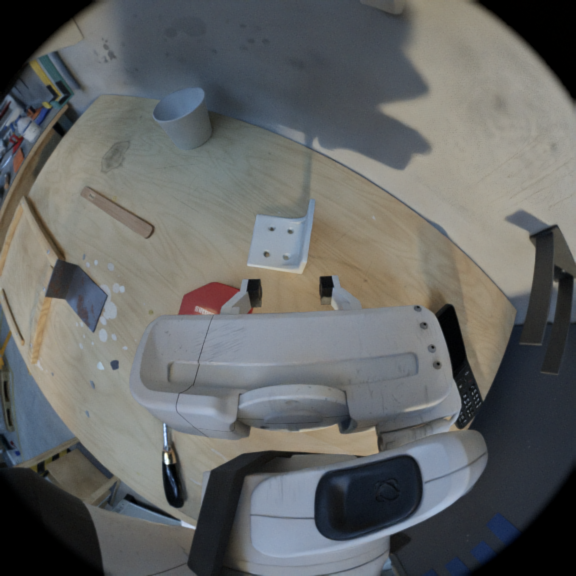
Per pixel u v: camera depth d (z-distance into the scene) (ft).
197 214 0.902
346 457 0.269
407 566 0.360
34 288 0.853
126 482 0.739
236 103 0.863
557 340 0.384
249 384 0.394
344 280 0.878
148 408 0.331
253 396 0.341
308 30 0.369
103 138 0.967
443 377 0.354
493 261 0.792
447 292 0.878
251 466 0.214
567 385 0.358
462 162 0.532
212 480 0.212
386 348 0.420
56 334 0.828
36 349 0.780
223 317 0.504
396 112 0.535
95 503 2.151
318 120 0.763
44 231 0.868
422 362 0.386
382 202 0.918
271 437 0.805
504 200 0.508
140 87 0.912
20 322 0.823
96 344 0.832
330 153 0.922
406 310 0.485
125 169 0.932
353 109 0.624
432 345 0.404
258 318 0.497
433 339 0.420
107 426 0.783
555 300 0.553
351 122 0.688
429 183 0.725
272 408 0.351
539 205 0.381
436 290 0.878
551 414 0.381
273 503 0.168
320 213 0.907
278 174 0.925
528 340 0.391
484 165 0.471
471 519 0.376
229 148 0.941
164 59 0.631
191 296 0.848
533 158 0.288
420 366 0.381
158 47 0.539
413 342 0.423
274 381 0.397
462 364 0.800
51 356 0.812
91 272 0.870
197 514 0.733
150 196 0.912
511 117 0.254
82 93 1.072
